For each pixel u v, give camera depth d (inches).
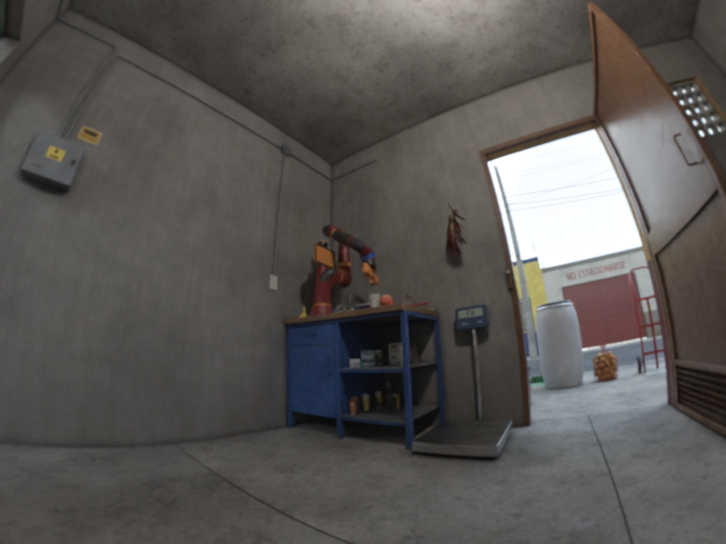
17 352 30.73
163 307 59.26
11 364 29.12
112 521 18.77
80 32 42.57
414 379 82.37
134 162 57.92
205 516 25.99
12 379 28.52
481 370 71.57
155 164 62.71
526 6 54.32
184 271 65.56
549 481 30.76
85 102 46.31
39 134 35.82
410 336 86.76
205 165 75.56
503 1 54.39
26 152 35.39
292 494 35.56
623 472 25.41
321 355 77.30
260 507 30.66
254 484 37.94
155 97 63.52
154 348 55.24
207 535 21.97
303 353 81.53
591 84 65.77
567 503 23.69
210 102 79.45
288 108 94.56
